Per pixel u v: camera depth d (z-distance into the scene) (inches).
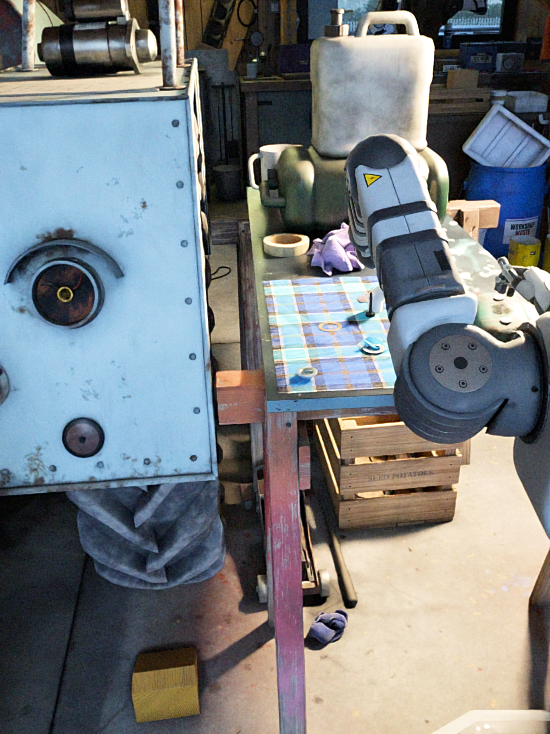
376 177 30.80
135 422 43.76
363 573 71.53
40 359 42.51
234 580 71.13
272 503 44.31
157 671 57.14
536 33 224.30
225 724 56.77
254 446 83.89
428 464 74.29
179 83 48.38
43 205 40.78
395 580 70.54
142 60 55.12
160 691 55.61
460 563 72.42
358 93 62.79
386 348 45.27
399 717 56.91
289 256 62.42
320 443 85.80
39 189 40.59
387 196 30.13
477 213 79.00
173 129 40.55
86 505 48.65
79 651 63.66
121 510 49.95
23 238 41.05
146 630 65.65
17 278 41.47
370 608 67.34
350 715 57.20
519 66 202.30
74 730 56.60
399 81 62.54
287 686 48.37
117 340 42.67
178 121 40.49
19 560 74.50
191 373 43.44
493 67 214.29
